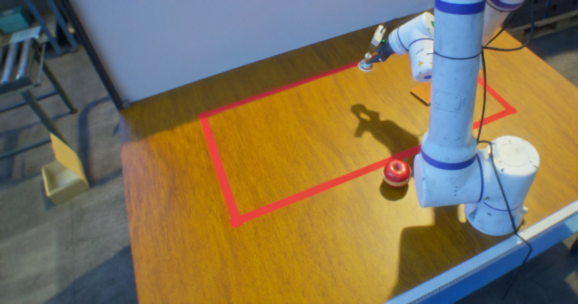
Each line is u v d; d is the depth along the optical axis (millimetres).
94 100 3172
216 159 1615
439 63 1016
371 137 1659
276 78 1943
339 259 1304
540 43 3410
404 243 1332
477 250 1299
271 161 1597
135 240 1373
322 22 2067
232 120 1763
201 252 1337
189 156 1632
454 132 1094
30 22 3772
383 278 1253
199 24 1790
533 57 1971
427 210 1414
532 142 1599
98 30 1605
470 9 916
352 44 2101
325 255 1316
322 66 1988
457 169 1136
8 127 3002
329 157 1598
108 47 1668
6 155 2490
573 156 1539
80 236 2310
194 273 1285
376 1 2124
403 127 1688
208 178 1551
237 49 1955
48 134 2926
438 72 1030
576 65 3192
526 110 1723
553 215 1371
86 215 2413
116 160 2717
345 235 1363
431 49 1440
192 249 1345
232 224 1408
